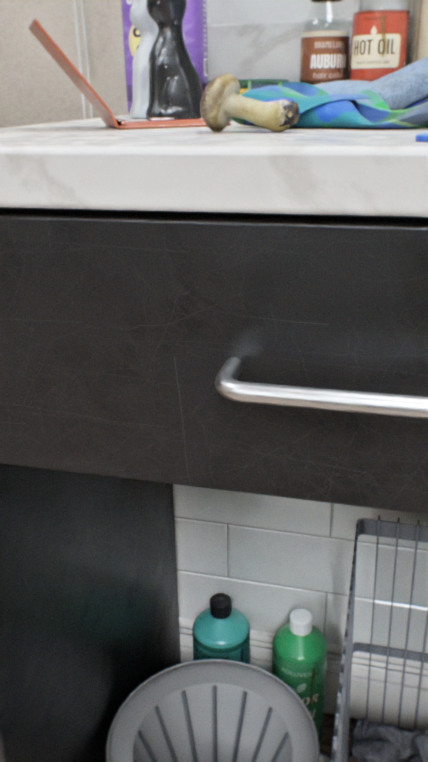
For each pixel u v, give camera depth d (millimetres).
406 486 364
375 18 632
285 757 787
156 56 554
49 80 839
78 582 693
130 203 332
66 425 403
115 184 330
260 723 841
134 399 385
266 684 856
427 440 351
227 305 350
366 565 993
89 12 798
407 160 294
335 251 326
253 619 1083
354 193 304
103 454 405
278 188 312
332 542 992
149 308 361
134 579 863
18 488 559
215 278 346
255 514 1007
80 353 382
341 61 675
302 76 690
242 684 860
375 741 860
